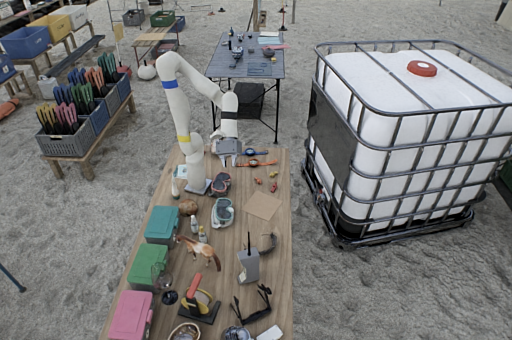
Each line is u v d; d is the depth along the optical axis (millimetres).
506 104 1687
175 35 6144
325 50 5442
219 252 1508
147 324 1211
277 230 1605
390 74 2028
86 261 2301
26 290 2102
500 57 5390
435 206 2226
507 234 2423
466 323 1899
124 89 3589
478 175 2117
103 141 3468
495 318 1916
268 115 3822
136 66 5021
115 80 3459
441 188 2087
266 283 1381
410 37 6100
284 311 1280
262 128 3614
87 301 2057
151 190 2882
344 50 5455
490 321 1902
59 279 2178
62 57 5486
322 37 5968
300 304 2054
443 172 2018
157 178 3003
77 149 2742
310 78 4584
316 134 2469
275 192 1808
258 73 2935
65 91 2925
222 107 1411
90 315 1982
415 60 2104
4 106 3912
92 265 2276
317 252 2365
